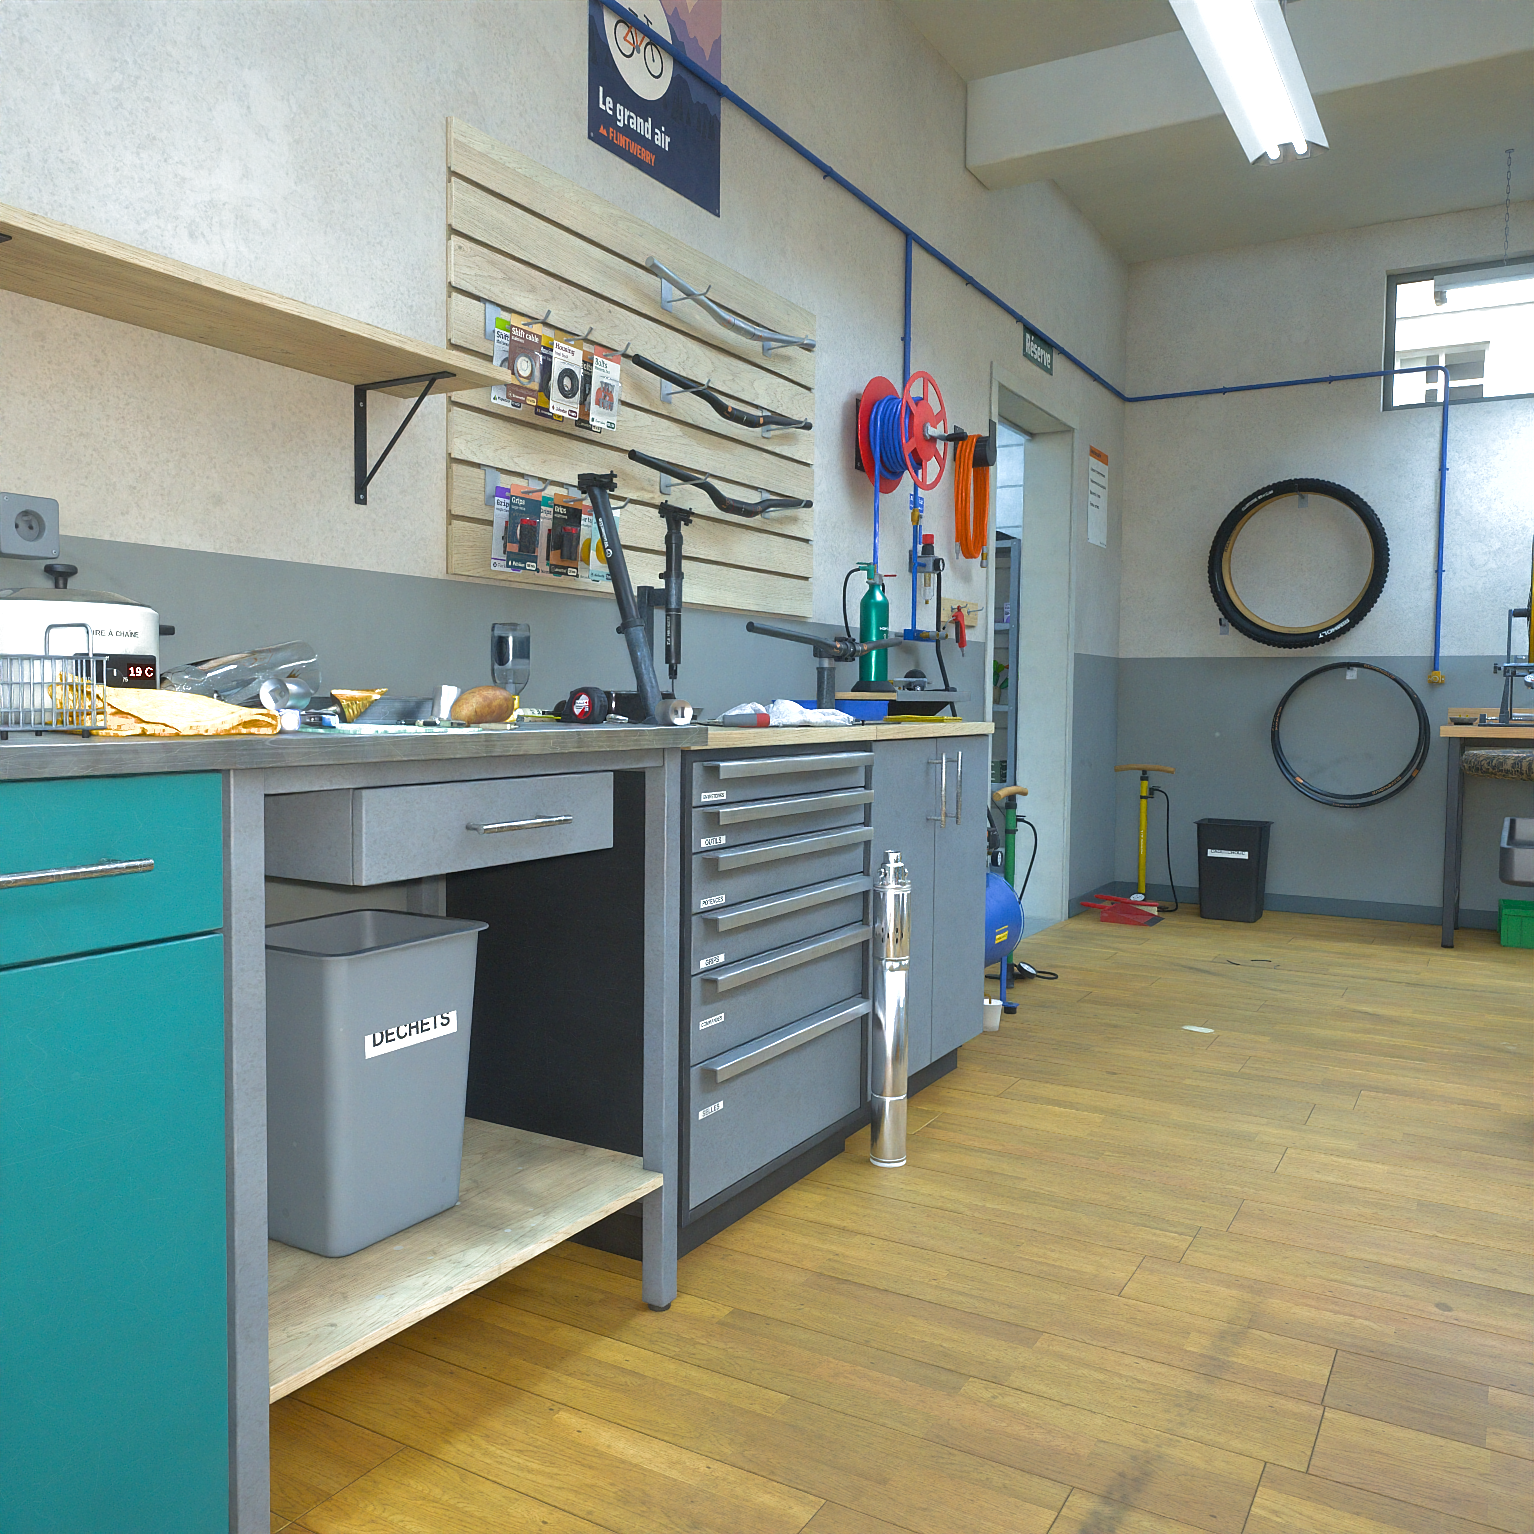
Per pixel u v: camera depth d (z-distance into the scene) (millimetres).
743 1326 1952
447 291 2302
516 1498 1529
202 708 1340
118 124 1765
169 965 1203
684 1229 2193
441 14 2273
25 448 1671
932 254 4114
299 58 2017
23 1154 1090
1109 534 5996
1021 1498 1539
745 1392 1767
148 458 1820
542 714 2370
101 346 1755
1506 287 4806
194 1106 1231
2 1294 1079
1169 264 6019
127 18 1771
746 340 3152
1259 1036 3675
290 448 2028
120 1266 1170
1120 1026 3772
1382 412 5593
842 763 2480
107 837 1146
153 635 1485
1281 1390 1786
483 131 2372
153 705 1319
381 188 2169
